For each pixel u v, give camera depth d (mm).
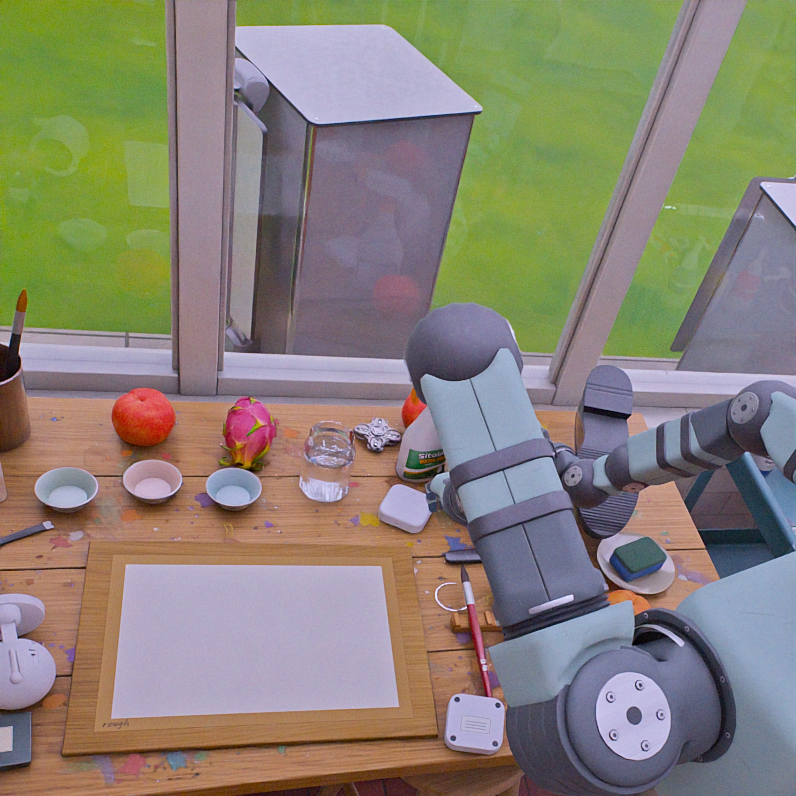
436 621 1306
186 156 1247
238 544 1301
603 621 655
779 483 1691
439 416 699
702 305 2739
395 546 1366
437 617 1311
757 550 2018
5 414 1274
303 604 1260
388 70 2264
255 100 2078
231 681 1160
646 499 1578
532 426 690
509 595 660
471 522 679
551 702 636
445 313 716
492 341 706
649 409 1828
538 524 670
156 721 1103
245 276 2303
